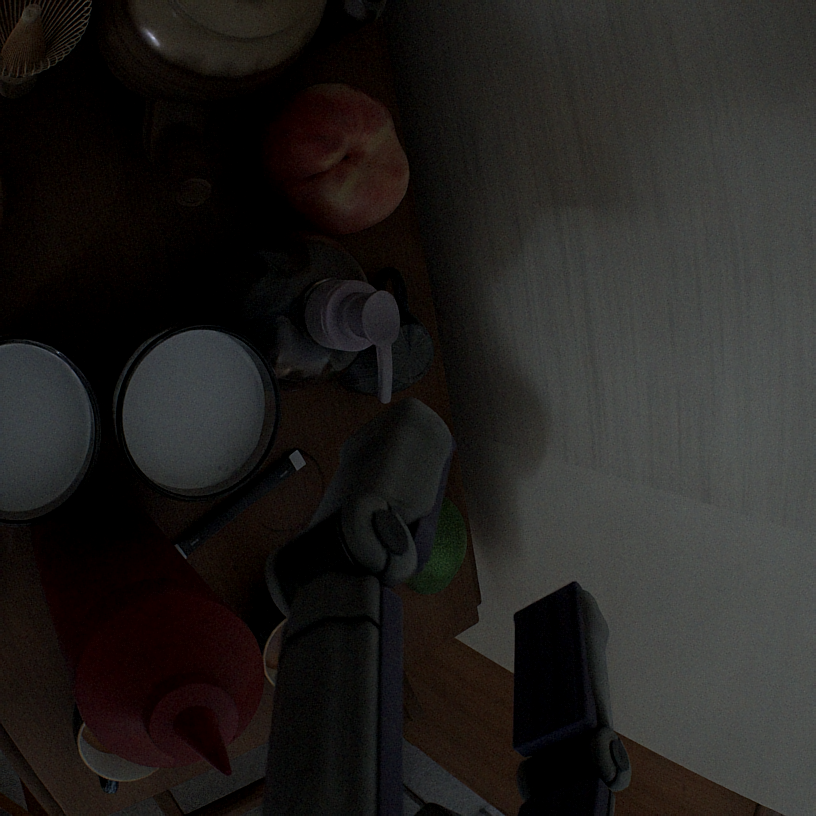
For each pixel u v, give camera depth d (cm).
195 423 29.2
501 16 42.5
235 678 23.2
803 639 39.5
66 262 34.2
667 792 67.9
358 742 5.9
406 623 54.2
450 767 117.2
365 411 48.5
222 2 25.6
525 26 41.3
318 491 47.3
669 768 66.5
